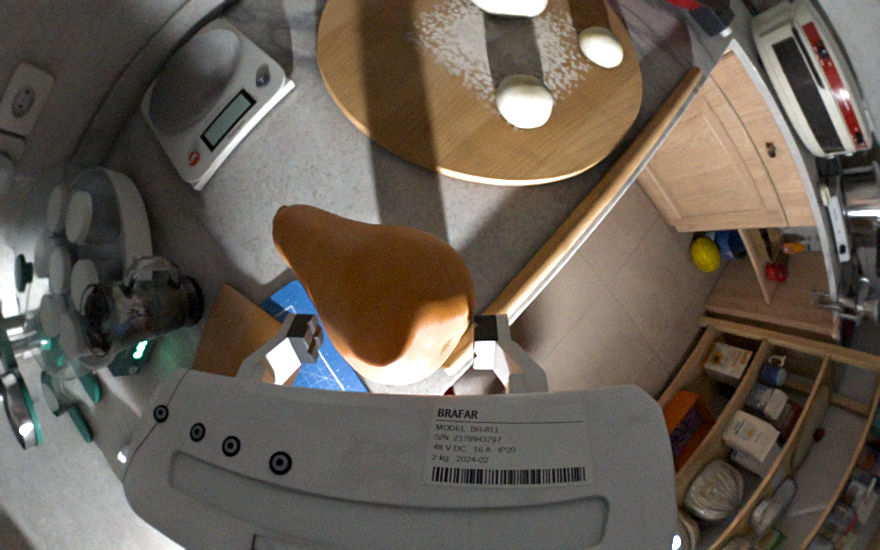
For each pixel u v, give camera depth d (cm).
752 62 40.3
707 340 132.3
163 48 23.1
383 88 30.6
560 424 9.4
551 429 9.3
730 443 88.2
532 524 7.3
